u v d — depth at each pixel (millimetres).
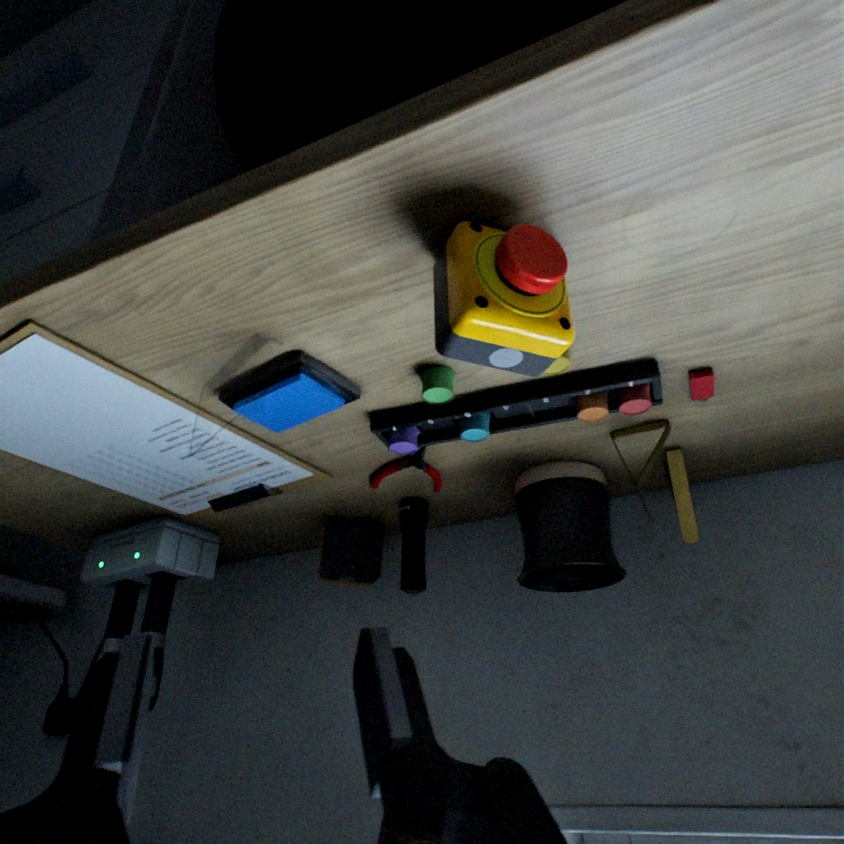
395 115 334
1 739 1023
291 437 611
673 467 626
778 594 645
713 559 686
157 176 623
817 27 279
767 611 642
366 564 775
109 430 586
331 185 352
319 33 457
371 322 458
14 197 627
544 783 659
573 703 682
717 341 480
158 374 515
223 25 461
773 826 548
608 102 309
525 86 302
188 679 917
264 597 925
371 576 771
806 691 599
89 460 641
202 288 425
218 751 842
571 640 712
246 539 869
